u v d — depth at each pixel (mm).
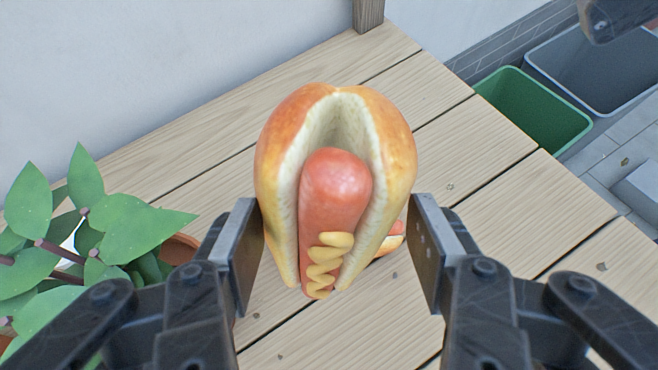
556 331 72
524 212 407
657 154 1304
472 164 441
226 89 553
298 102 89
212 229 108
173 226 181
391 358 350
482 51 940
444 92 498
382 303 375
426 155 453
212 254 89
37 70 384
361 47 554
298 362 356
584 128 881
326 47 560
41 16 349
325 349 359
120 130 502
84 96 435
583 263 375
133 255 177
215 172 470
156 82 476
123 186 473
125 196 206
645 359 57
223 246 92
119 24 395
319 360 355
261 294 390
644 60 1028
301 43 568
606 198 1244
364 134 89
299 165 86
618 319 64
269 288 393
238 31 486
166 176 474
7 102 392
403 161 83
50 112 427
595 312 66
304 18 533
